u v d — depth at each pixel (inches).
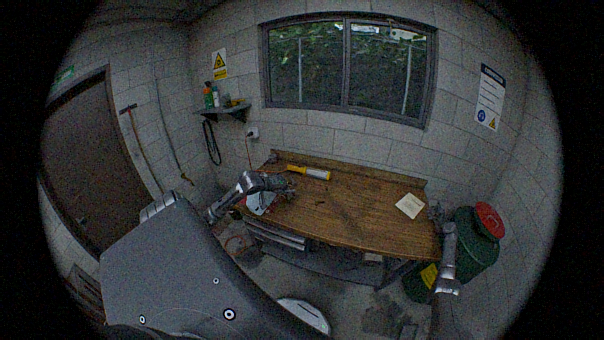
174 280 2.73
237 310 2.49
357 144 38.41
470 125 20.93
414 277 33.65
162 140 43.86
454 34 11.61
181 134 52.12
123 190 31.81
